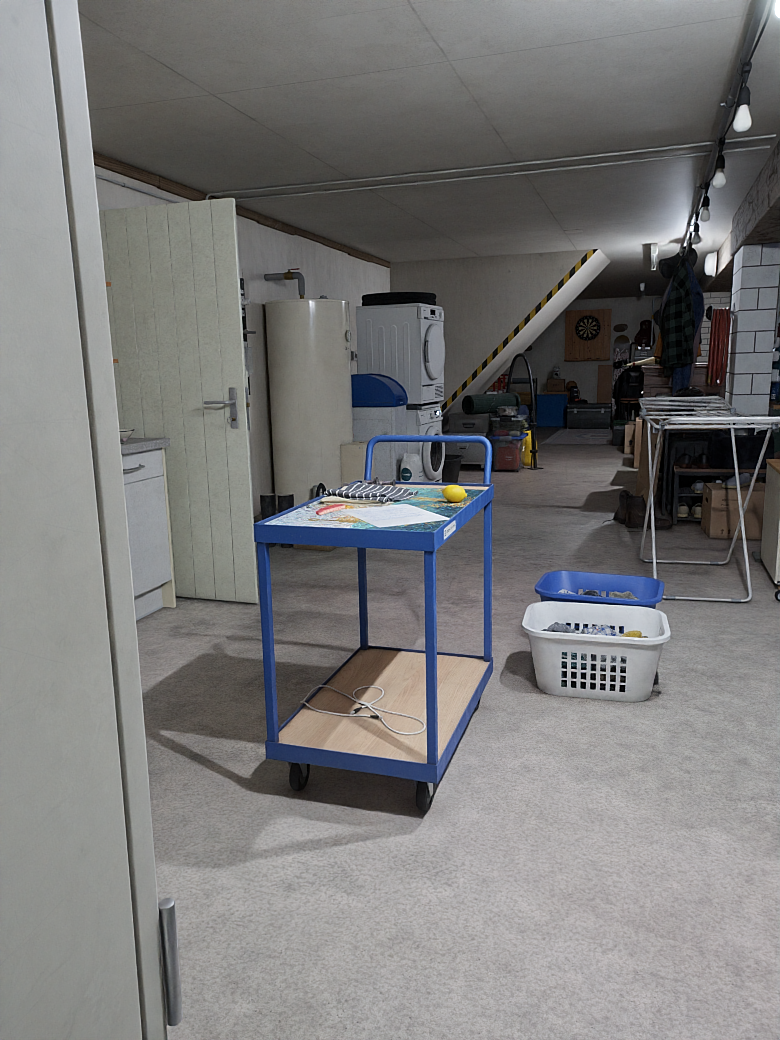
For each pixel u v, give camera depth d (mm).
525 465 9275
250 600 4100
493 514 6388
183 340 3947
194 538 4147
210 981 1616
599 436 12492
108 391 307
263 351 5923
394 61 2919
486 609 2758
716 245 8027
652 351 14391
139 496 3778
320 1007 1544
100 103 3327
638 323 14566
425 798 2152
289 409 5720
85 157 291
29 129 264
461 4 2477
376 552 5190
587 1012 1521
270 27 2612
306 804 2240
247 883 1910
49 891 286
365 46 2778
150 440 3810
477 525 5973
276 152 4111
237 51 2802
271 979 1616
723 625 3649
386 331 6785
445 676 2674
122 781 327
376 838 2074
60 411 281
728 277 8642
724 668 3150
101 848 313
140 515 3791
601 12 2564
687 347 6385
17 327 261
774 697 2879
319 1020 1515
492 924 1755
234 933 1746
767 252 5763
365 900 1839
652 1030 1481
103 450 305
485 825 2121
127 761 328
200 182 4747
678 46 2864
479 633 3604
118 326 4061
